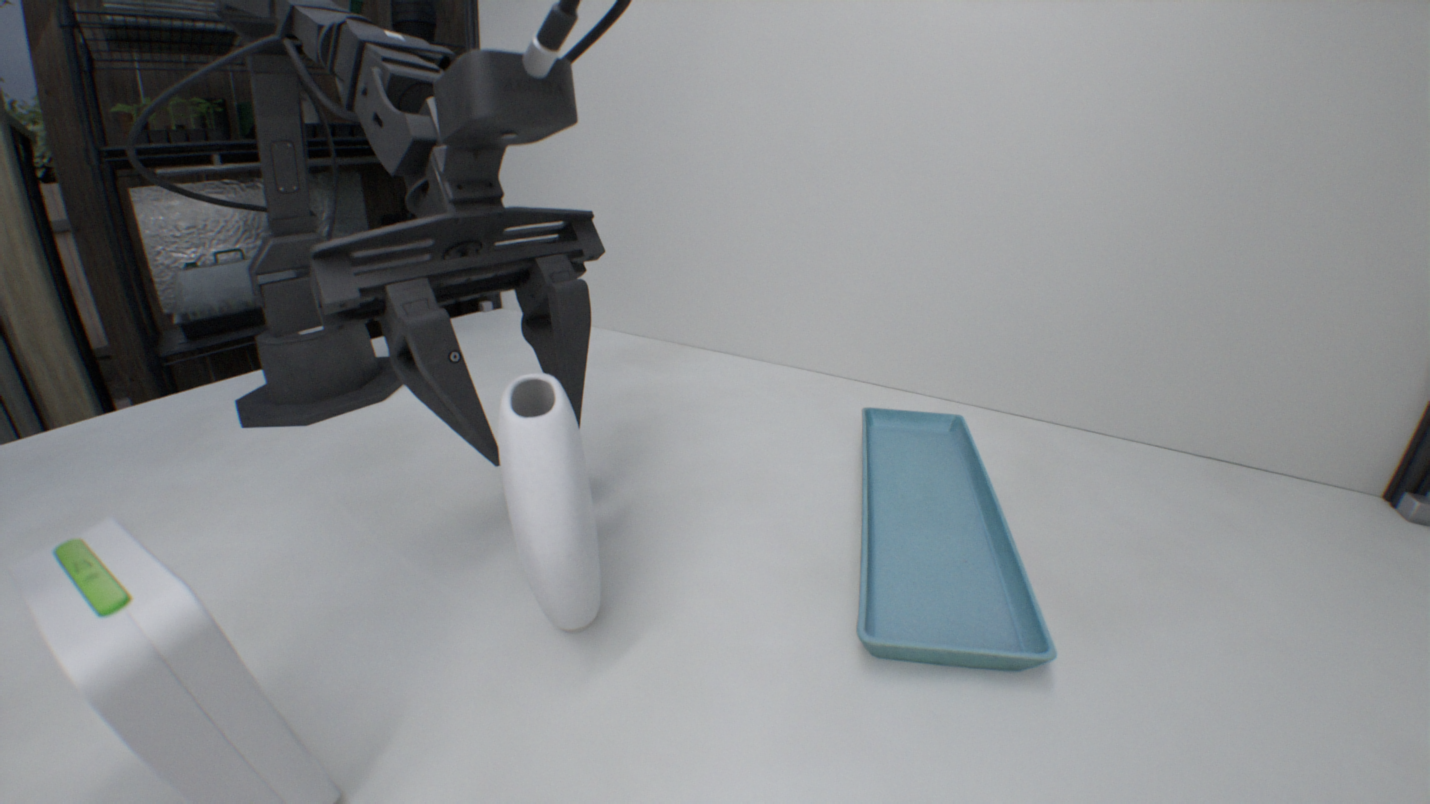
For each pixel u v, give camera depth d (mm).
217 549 260
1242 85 279
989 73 383
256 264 425
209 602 219
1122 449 388
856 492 348
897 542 287
